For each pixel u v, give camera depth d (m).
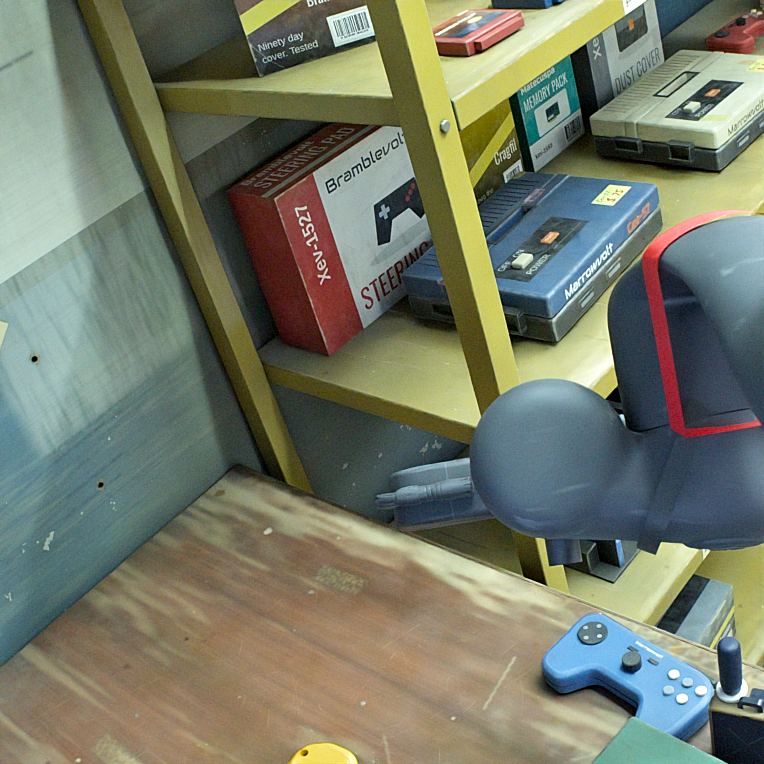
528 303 1.105
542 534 0.496
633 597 1.292
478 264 0.878
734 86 1.389
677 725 0.813
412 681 0.954
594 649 0.896
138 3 1.059
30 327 1.055
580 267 1.122
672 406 0.476
